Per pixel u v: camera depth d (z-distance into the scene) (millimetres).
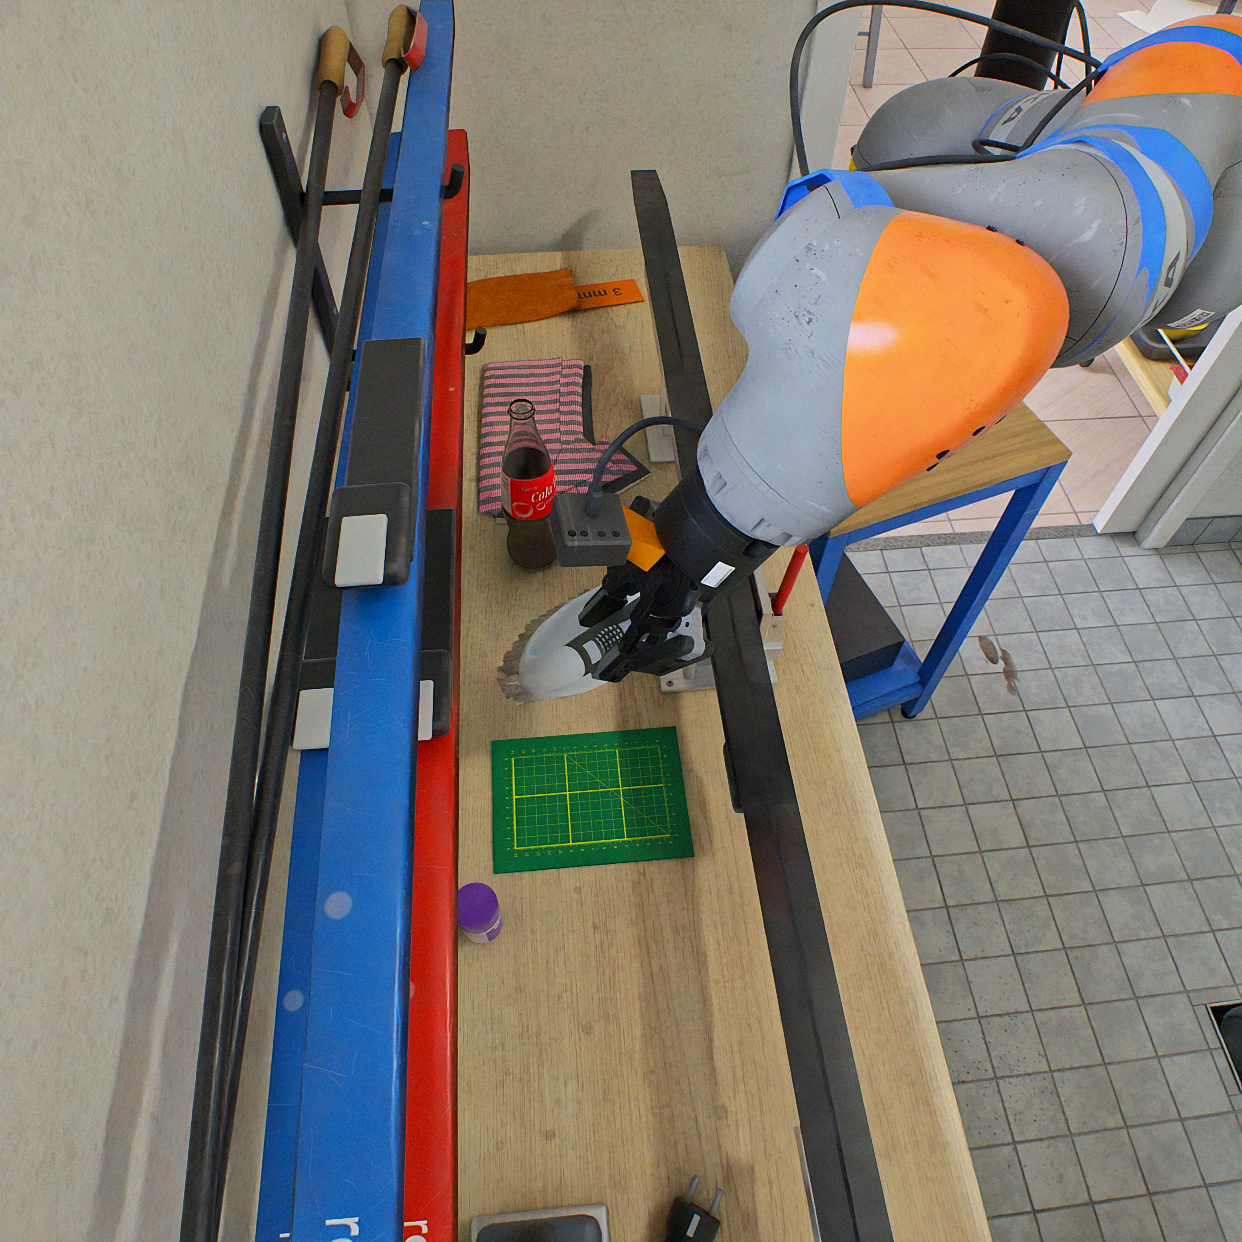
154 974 441
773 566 992
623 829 812
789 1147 669
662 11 1122
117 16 465
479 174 1276
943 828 1764
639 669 598
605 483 1046
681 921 767
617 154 1271
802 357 449
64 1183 349
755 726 738
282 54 783
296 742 580
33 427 370
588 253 1332
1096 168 507
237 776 426
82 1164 363
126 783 429
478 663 915
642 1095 689
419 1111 498
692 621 574
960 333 411
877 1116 682
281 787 440
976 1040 1539
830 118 1244
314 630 659
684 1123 678
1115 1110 1475
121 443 448
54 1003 355
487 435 1087
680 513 550
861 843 809
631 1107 684
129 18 480
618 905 774
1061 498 2282
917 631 2036
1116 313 528
